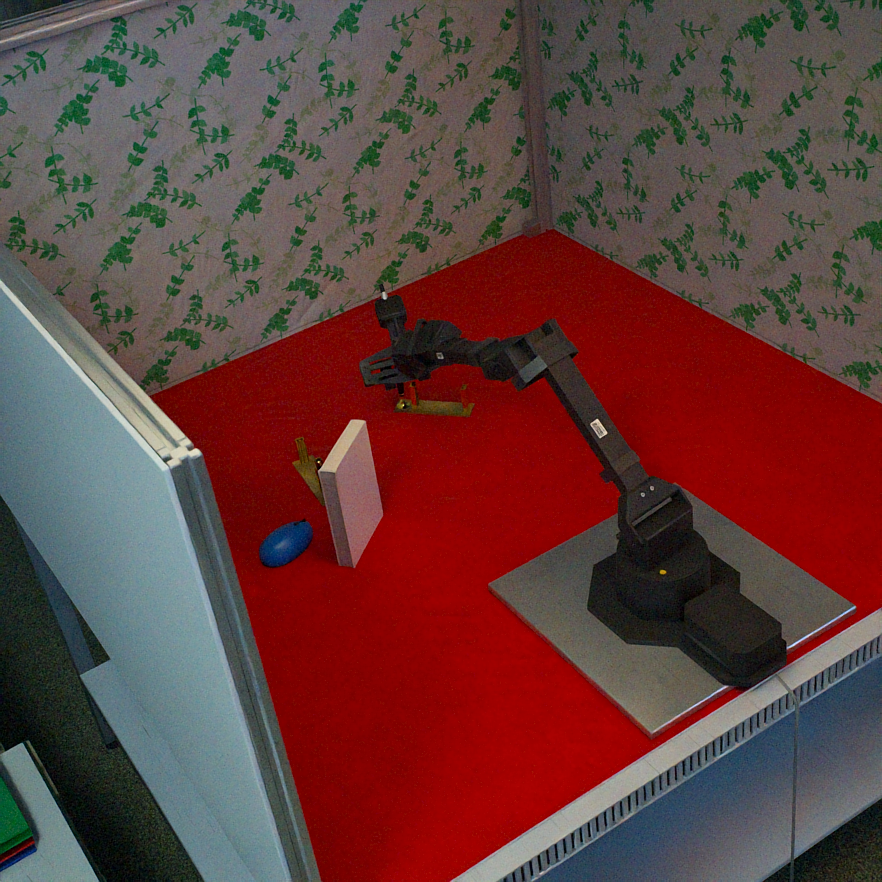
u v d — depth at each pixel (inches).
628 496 70.52
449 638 74.42
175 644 55.18
